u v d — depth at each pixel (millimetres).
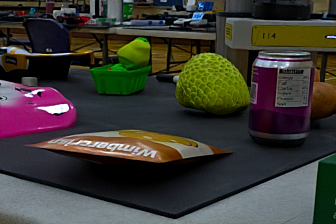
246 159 629
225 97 838
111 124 795
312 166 621
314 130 783
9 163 594
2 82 874
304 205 499
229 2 1821
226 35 1742
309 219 466
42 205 485
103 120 820
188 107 888
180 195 506
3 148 654
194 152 574
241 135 744
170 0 11846
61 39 4090
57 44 4130
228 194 515
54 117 762
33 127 733
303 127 683
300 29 1564
